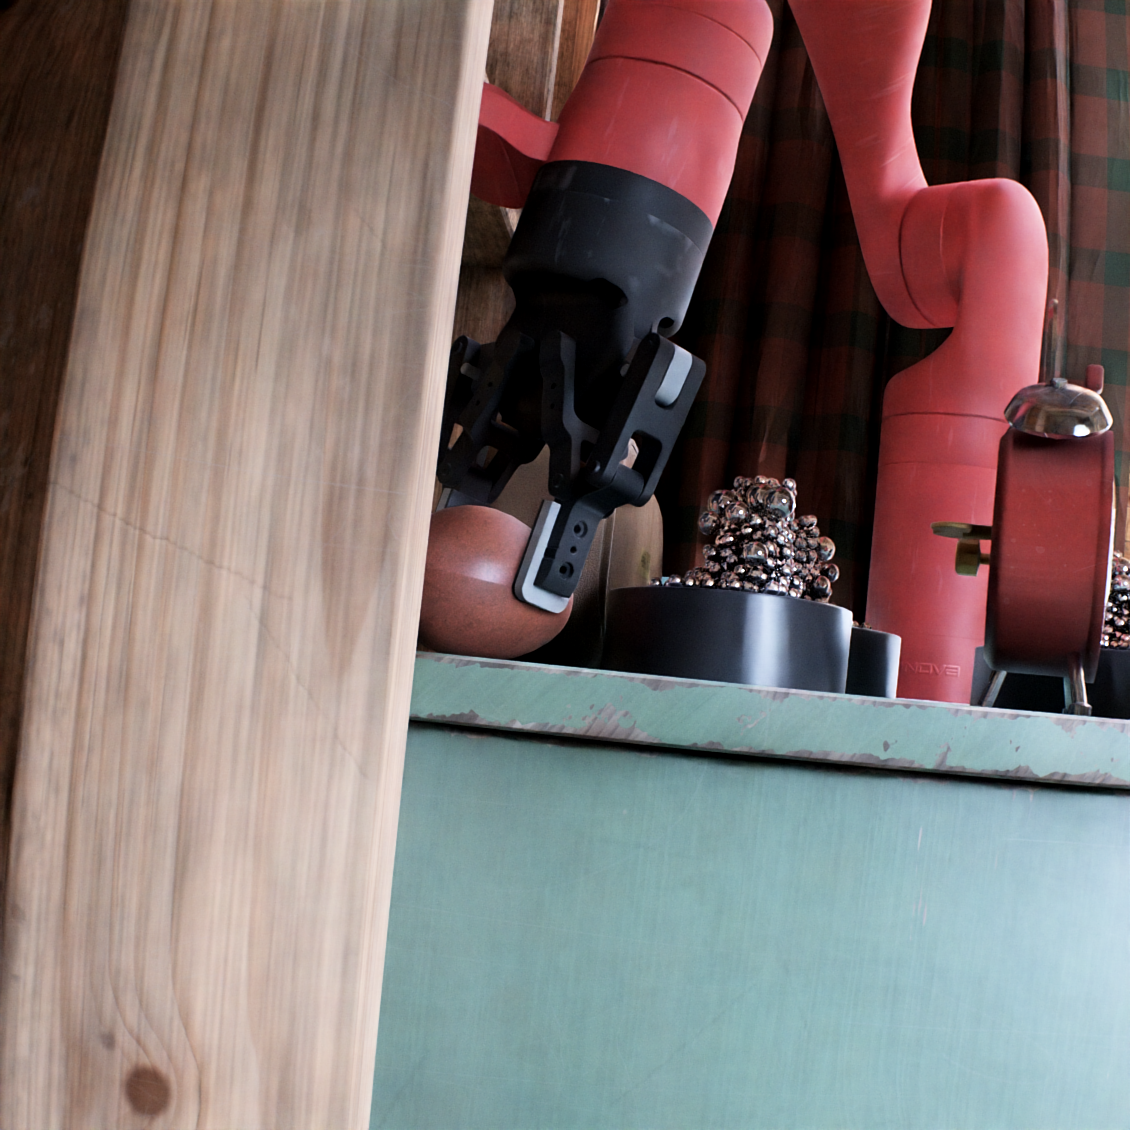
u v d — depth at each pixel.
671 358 0.585
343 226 0.375
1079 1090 0.494
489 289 1.377
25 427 0.533
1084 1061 0.495
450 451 0.660
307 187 0.376
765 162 1.402
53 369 0.534
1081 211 1.392
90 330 0.377
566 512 0.597
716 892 0.508
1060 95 1.377
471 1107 0.507
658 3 0.627
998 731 0.488
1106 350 1.383
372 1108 0.509
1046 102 1.375
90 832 0.367
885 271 1.000
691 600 0.598
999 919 0.501
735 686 0.497
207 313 0.375
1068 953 0.498
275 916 0.363
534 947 0.510
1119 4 1.409
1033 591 0.604
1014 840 0.503
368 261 0.374
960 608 0.944
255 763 0.366
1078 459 0.612
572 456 0.598
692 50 0.622
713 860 0.509
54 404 0.533
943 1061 0.498
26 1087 0.363
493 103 0.615
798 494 1.387
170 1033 0.362
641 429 0.584
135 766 0.368
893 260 0.993
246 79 0.380
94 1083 0.362
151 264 0.377
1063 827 0.502
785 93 1.396
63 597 0.372
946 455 0.953
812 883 0.506
